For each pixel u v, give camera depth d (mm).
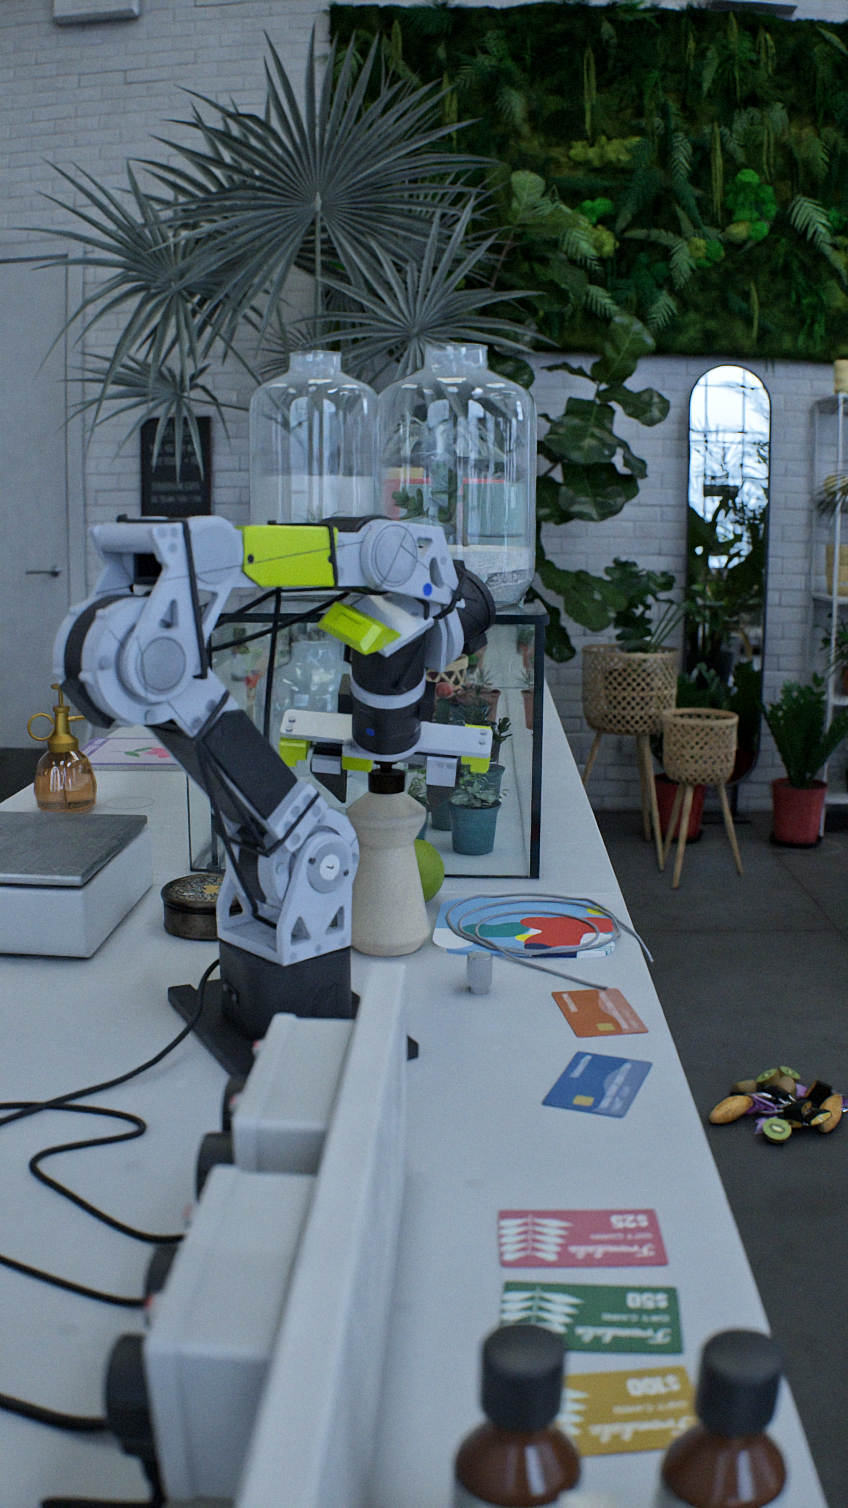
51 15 4677
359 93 3922
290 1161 496
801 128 4535
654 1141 714
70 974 973
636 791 5169
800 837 4604
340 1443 331
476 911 1134
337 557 821
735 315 4708
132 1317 537
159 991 944
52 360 4957
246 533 761
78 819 1174
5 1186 648
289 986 833
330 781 1000
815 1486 421
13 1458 433
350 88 4219
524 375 4237
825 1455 1493
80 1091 760
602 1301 555
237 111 4244
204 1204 426
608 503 4145
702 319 4729
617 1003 925
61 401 4987
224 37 4675
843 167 4512
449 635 907
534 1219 630
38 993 931
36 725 5242
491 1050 846
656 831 4335
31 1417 456
